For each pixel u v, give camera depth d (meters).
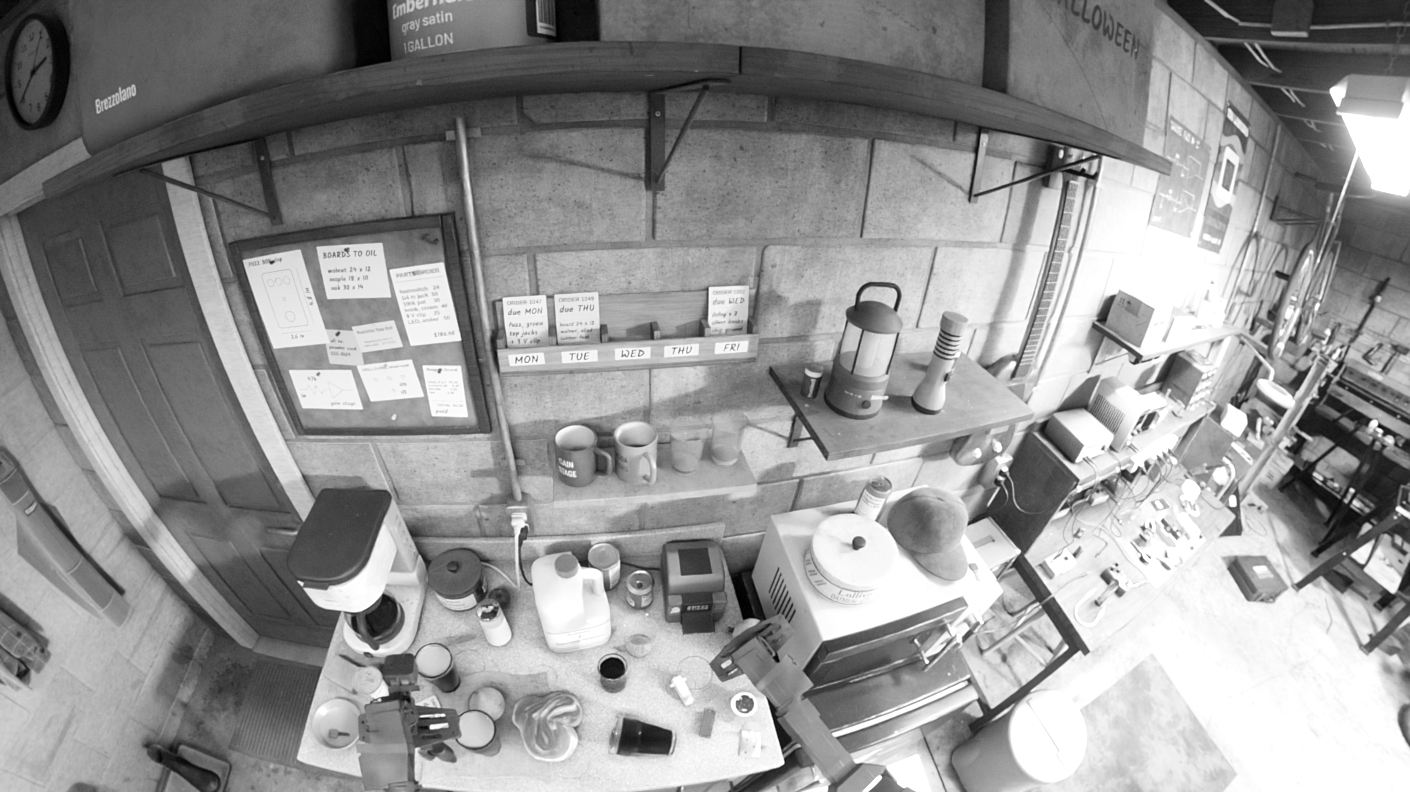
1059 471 0.952
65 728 0.504
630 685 0.809
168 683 1.060
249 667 1.377
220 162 0.631
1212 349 1.103
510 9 0.326
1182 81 0.570
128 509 1.021
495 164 0.691
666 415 0.939
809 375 0.767
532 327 0.806
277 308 0.753
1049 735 0.693
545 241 0.756
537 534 1.093
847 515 0.849
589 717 0.746
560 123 0.673
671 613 0.909
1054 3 0.284
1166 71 0.566
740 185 0.730
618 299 0.804
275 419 0.890
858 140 0.699
